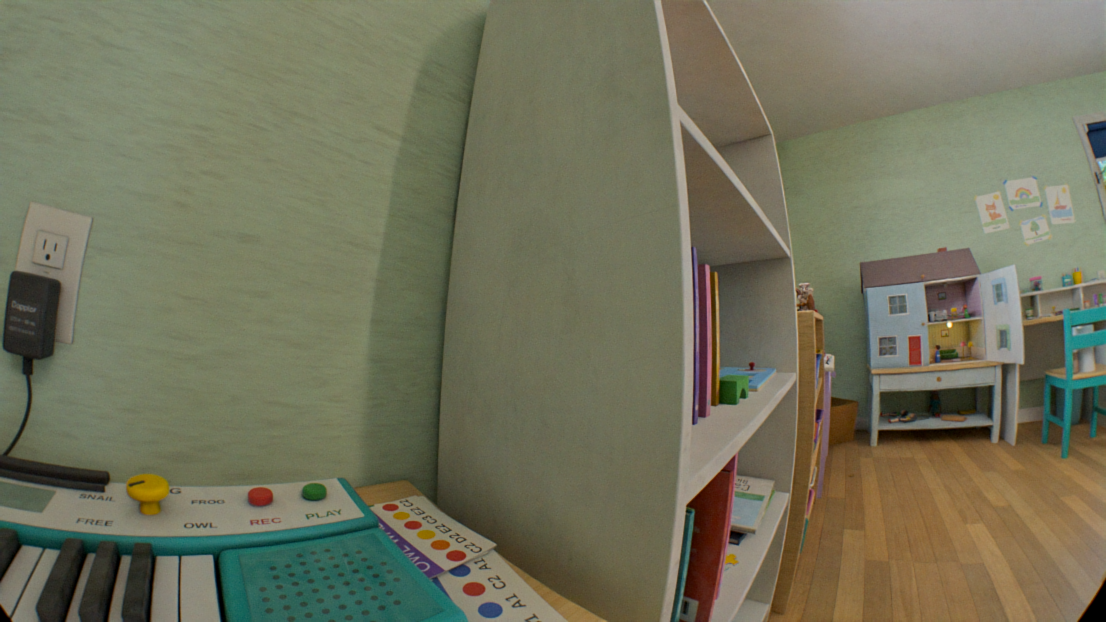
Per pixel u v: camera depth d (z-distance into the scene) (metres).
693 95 0.742
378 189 0.396
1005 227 1.363
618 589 0.191
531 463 0.276
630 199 0.264
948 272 1.478
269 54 0.309
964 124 1.629
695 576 0.314
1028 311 1.113
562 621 0.151
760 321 0.788
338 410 0.324
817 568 0.689
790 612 0.545
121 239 0.196
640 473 0.209
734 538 0.476
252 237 0.289
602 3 0.333
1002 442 0.937
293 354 0.303
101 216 0.183
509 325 0.333
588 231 0.287
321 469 0.296
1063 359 0.869
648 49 0.278
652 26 0.279
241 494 0.167
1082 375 0.533
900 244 1.951
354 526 0.176
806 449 0.671
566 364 0.274
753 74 2.016
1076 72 0.812
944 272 1.499
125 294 0.194
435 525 0.252
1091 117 0.770
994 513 0.520
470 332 0.376
